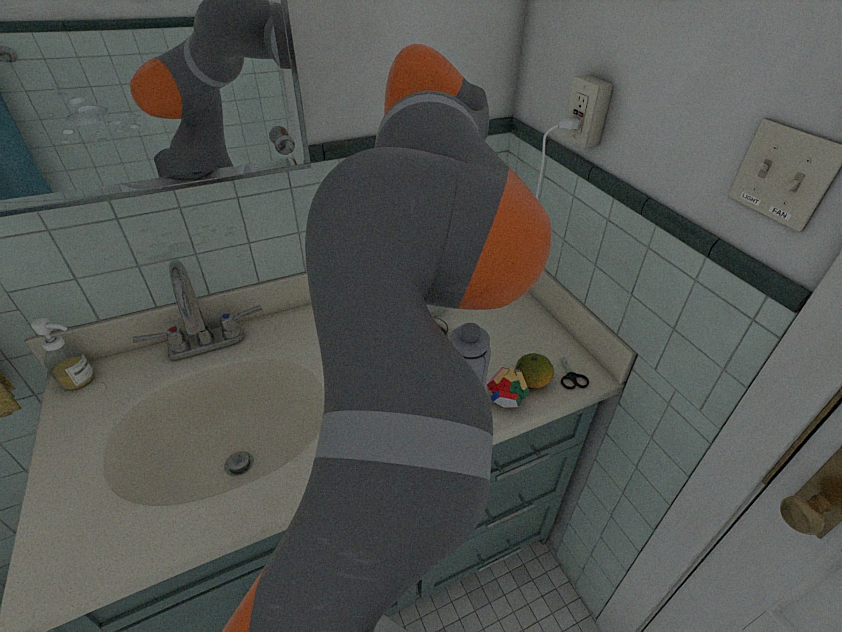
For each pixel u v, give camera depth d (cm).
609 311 104.5
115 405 97.9
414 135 53.3
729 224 75.3
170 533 78.7
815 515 69.7
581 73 94.9
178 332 105.5
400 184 39.3
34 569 74.4
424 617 145.1
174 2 68.1
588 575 143.1
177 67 72.6
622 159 91.3
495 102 114.8
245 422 112.5
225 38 73.0
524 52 108.6
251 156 84.8
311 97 96.4
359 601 29.6
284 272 116.4
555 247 116.0
